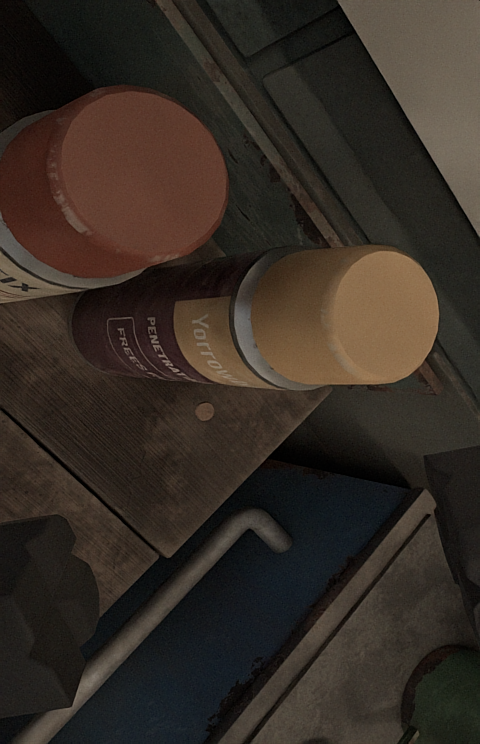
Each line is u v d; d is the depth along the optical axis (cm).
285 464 63.0
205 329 28.6
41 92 39.3
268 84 34.6
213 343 28.5
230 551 56.6
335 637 45.5
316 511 55.2
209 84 34.9
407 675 49.1
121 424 42.3
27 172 19.6
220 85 34.9
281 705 43.3
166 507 44.0
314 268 24.9
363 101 31.8
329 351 24.1
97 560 41.6
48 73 39.5
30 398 39.4
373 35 24.4
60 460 40.6
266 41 32.4
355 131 33.5
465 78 23.6
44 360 39.7
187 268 32.2
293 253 27.5
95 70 39.8
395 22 23.6
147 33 34.9
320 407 58.6
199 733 43.1
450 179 27.2
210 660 47.8
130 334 34.1
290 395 49.0
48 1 37.7
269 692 43.3
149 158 19.9
